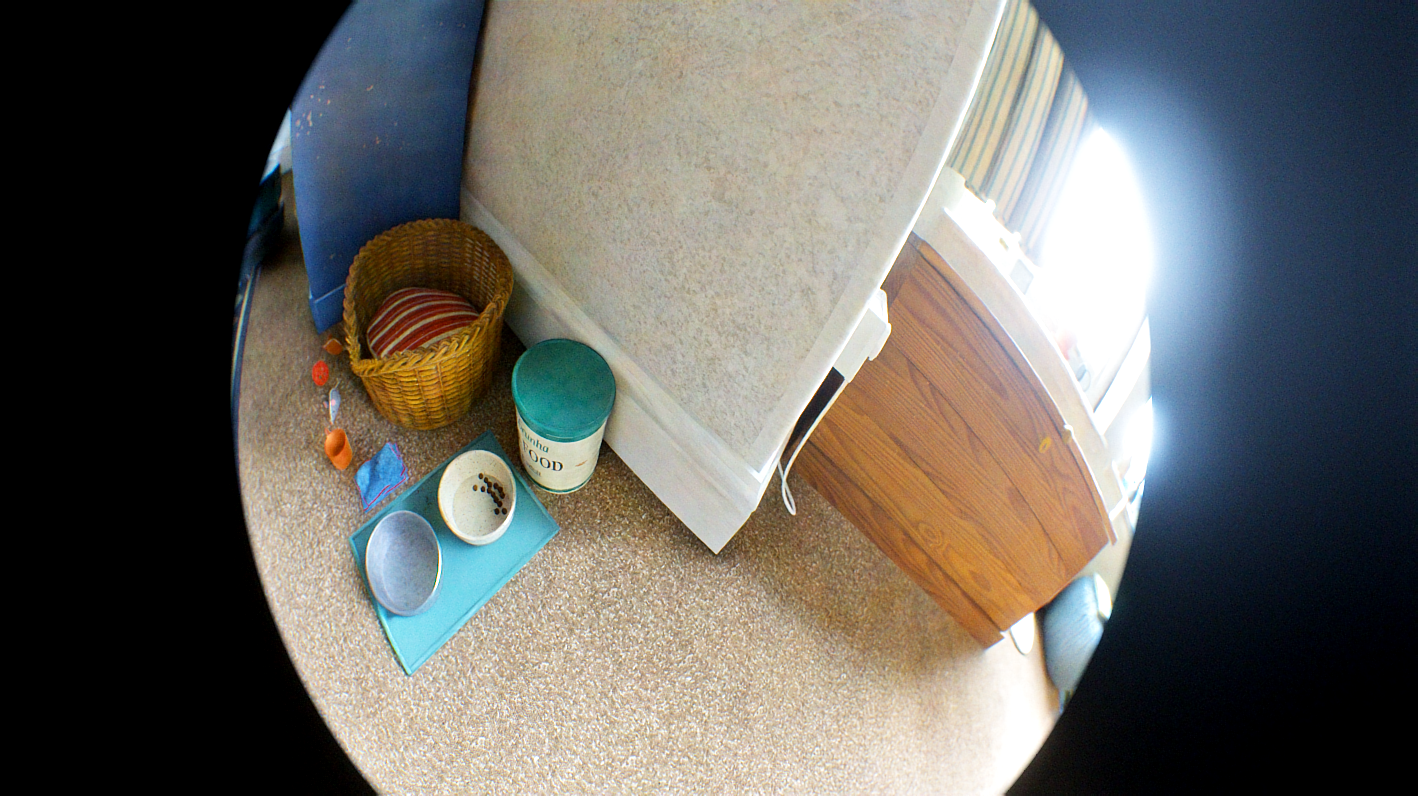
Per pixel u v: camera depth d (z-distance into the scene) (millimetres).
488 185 582
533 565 405
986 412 443
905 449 567
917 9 151
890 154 229
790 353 360
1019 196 523
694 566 503
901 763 325
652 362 483
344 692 144
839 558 610
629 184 395
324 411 335
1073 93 221
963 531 529
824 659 455
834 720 381
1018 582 453
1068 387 576
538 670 318
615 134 377
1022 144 405
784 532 608
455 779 172
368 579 234
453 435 463
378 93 301
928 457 541
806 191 288
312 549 216
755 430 424
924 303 465
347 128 278
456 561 350
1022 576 443
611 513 508
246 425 183
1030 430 388
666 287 422
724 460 456
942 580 578
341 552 250
